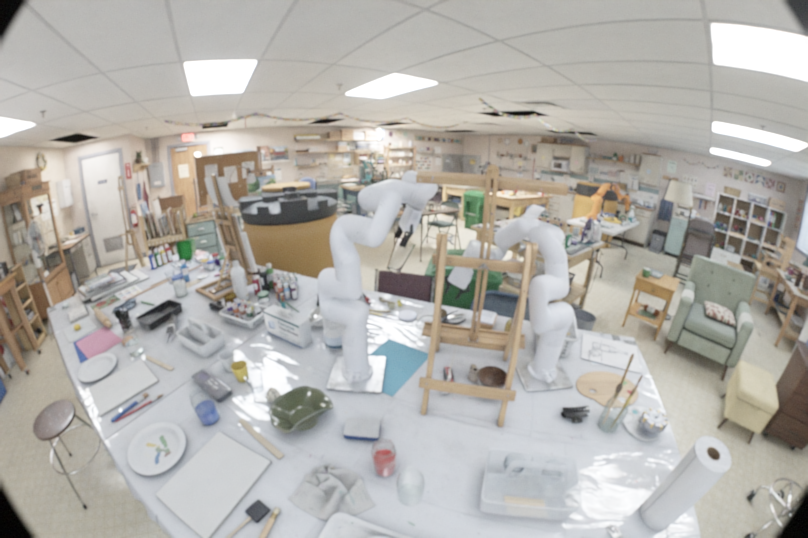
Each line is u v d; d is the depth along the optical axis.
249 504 0.573
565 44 1.393
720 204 3.964
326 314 1.016
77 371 0.837
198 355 1.131
